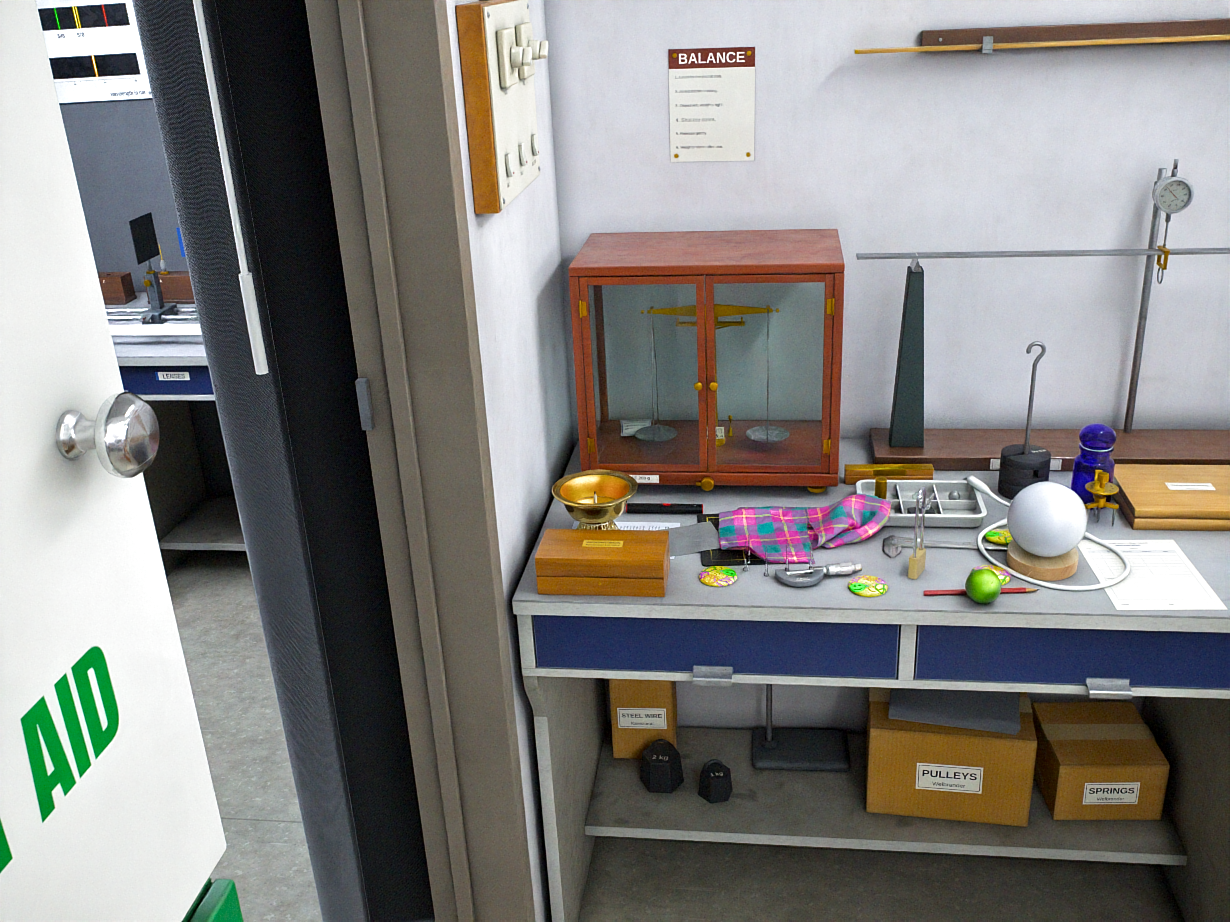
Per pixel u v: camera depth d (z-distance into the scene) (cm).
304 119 155.9
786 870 230.6
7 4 42.9
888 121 201.7
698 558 182.4
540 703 186.4
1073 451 206.5
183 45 149.5
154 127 335.7
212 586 349.0
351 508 178.2
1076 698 242.0
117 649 50.4
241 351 164.9
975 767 218.1
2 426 42.8
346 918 203.2
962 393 219.2
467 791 182.3
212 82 147.6
